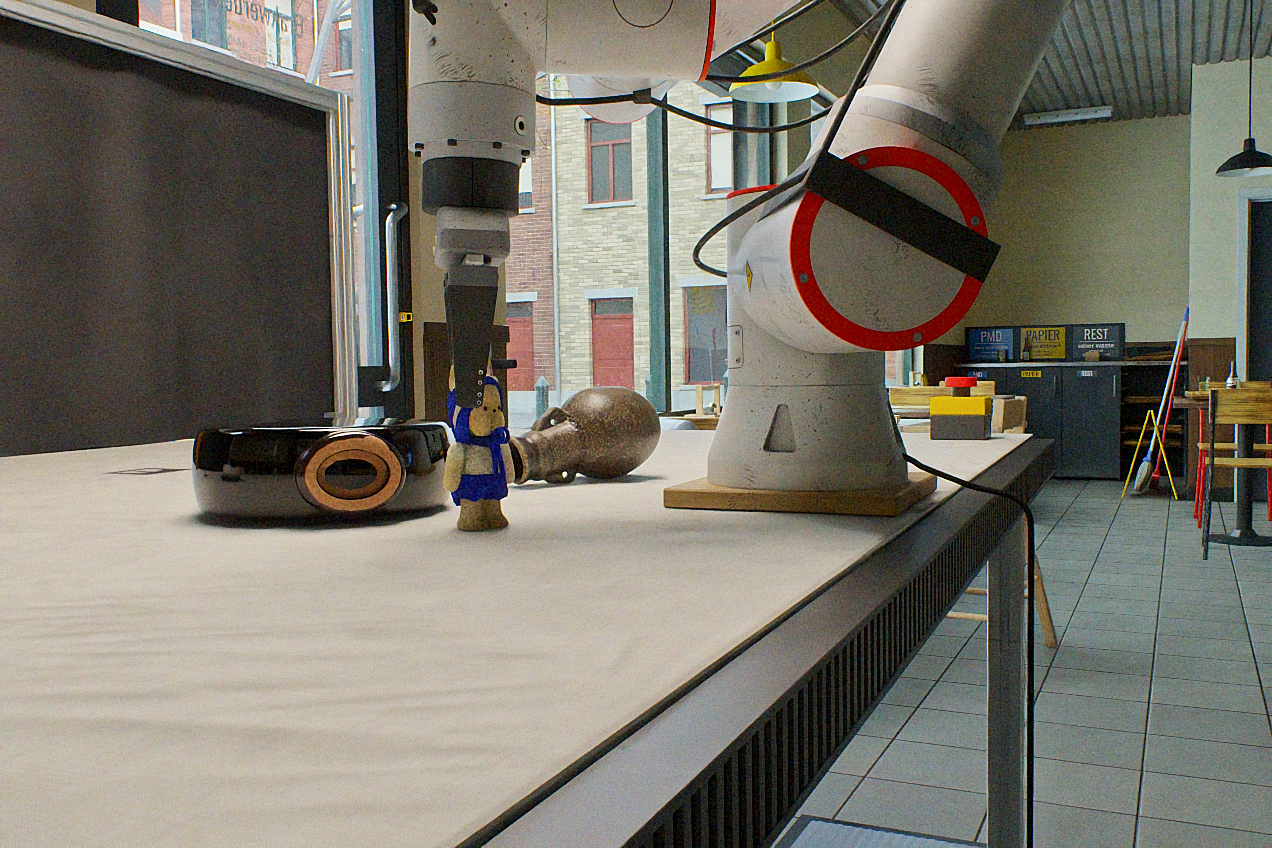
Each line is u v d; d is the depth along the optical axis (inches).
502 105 27.27
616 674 15.16
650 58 28.09
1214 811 99.12
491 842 10.17
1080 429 363.91
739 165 207.88
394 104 112.86
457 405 27.92
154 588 21.61
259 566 23.84
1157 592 190.95
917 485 32.52
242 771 11.72
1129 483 354.31
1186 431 351.71
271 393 73.64
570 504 33.57
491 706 13.82
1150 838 93.78
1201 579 201.43
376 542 26.86
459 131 27.03
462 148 27.36
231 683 15.00
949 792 104.36
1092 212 379.66
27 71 57.35
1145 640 158.92
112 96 62.07
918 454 49.28
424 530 28.70
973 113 26.53
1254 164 233.10
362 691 14.54
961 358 394.13
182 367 67.08
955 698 133.16
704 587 20.92
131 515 32.53
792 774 15.10
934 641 160.12
